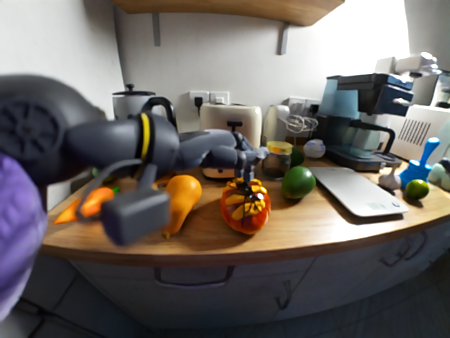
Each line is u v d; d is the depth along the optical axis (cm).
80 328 27.2
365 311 67.6
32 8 18.5
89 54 34.3
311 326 65.1
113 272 27.8
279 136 52.7
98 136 7.2
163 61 52.2
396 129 62.5
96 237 19.9
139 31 46.5
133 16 43.9
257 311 47.4
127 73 52.6
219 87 58.6
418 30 49.7
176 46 50.3
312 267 33.3
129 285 31.0
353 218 26.3
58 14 23.1
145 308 39.6
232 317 48.8
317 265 33.1
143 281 30.1
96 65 37.5
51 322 20.7
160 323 49.4
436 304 61.1
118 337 38.9
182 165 12.9
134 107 33.8
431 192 34.3
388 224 24.4
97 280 29.7
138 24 45.4
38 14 19.5
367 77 36.5
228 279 25.4
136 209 5.1
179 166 12.8
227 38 50.6
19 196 5.0
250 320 53.7
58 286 24.2
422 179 33.1
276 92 61.3
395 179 33.8
